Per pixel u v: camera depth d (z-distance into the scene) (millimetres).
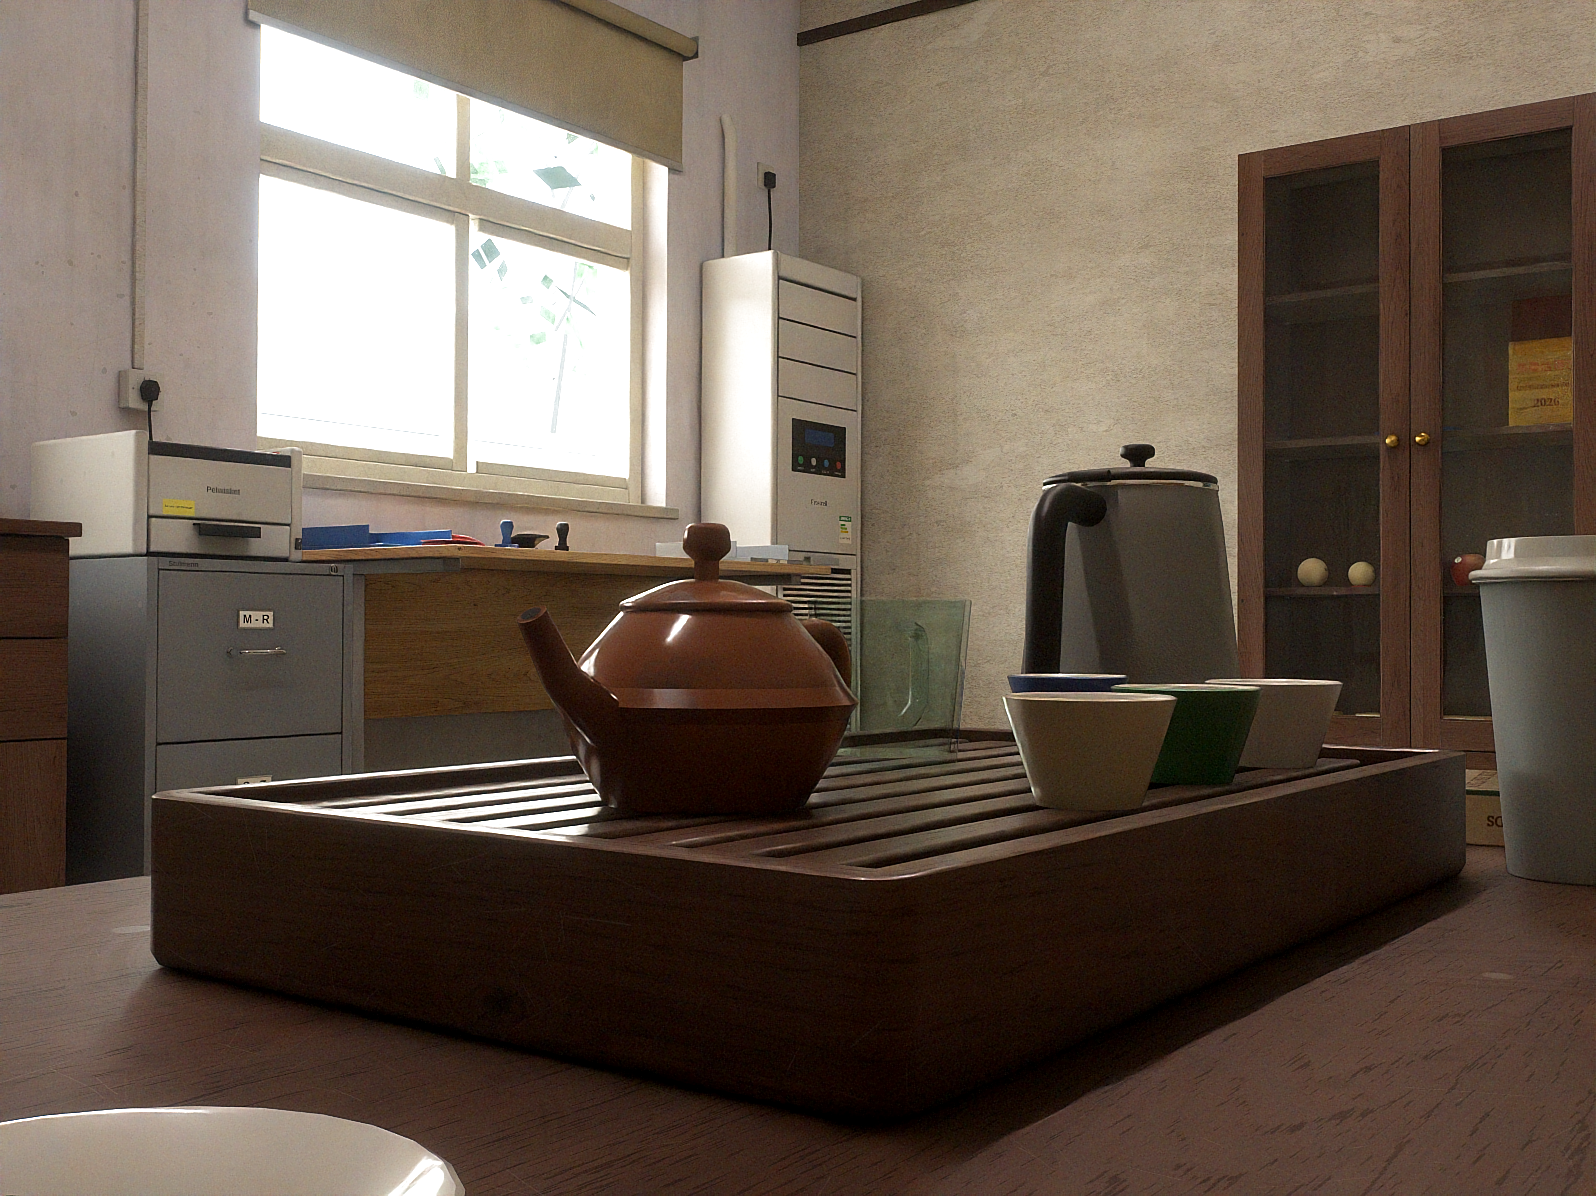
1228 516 4759
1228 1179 338
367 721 4188
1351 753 787
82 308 3571
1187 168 4854
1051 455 5107
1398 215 4098
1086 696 604
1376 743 4108
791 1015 379
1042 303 5135
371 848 470
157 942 533
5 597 2725
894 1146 358
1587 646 722
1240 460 4332
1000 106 5238
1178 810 505
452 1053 434
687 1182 334
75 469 3249
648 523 5067
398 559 3665
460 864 448
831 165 5632
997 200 5238
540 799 599
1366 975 538
